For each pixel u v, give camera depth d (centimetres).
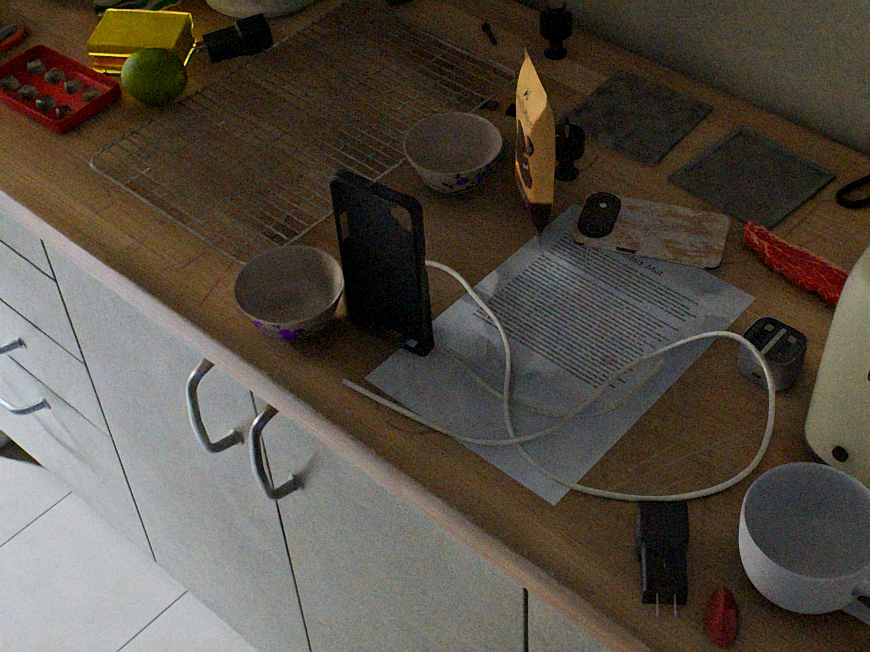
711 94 139.7
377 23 151.5
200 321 116.7
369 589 134.6
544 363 111.9
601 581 96.0
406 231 104.7
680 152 132.6
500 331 114.3
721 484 101.5
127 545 208.0
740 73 138.6
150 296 119.5
